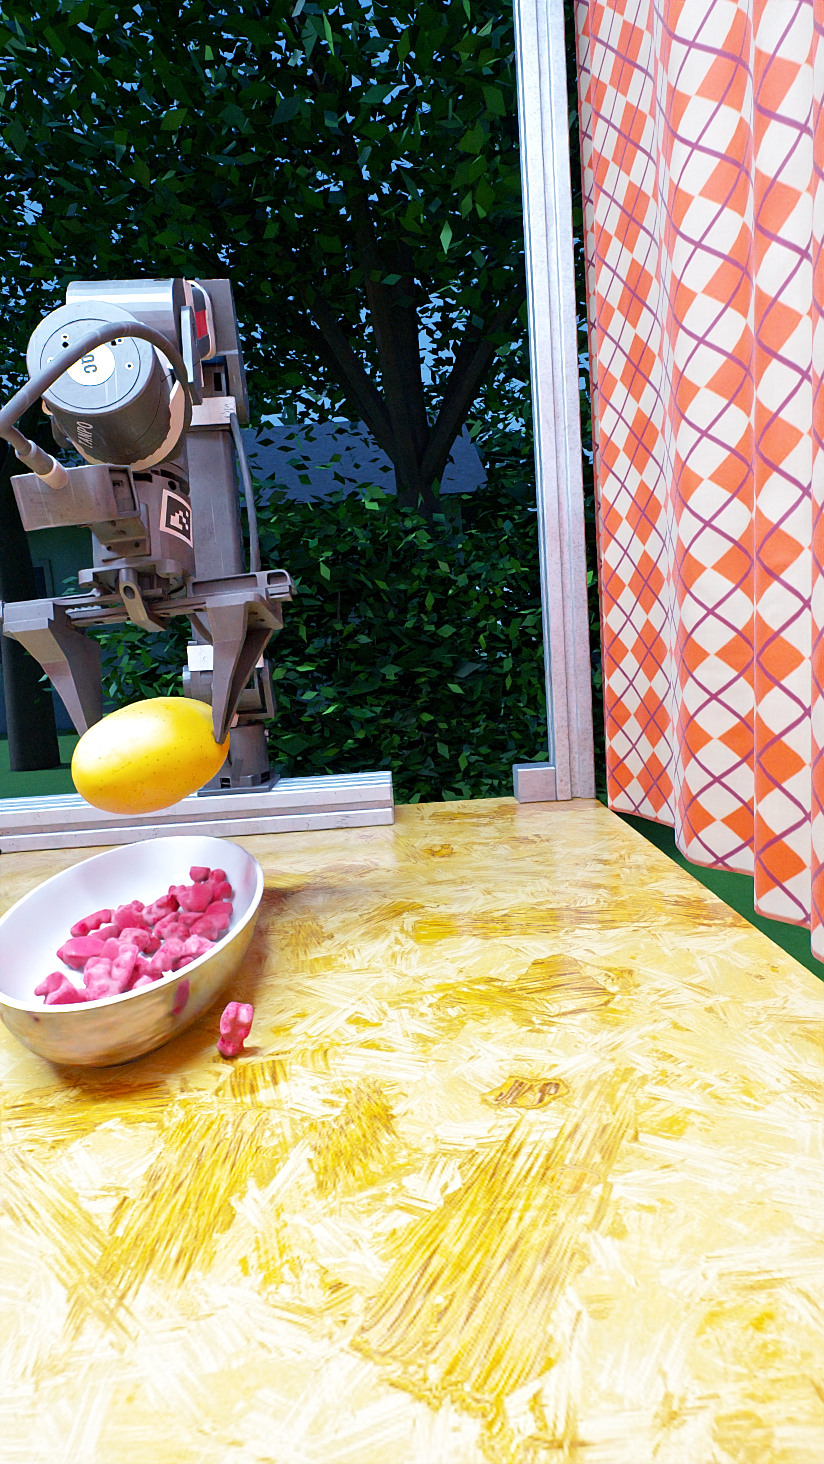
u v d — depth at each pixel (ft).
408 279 16.646
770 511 1.430
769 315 1.386
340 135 13.845
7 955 1.320
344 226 16.092
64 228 18.027
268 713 2.537
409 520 11.474
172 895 1.702
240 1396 0.631
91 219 14.436
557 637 2.620
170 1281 0.752
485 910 1.690
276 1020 1.260
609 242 2.224
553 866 1.967
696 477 1.752
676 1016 1.184
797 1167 0.846
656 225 1.993
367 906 1.768
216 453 2.338
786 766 1.468
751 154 1.507
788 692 1.446
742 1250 0.741
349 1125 0.974
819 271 1.191
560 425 2.561
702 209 1.653
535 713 11.988
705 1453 0.564
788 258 1.344
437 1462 0.570
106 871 1.775
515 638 11.987
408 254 16.595
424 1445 0.583
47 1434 0.611
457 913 1.684
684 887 1.747
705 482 1.736
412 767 12.525
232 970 1.257
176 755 1.371
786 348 1.367
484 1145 0.918
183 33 10.269
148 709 1.393
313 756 11.826
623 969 1.357
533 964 1.402
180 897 1.683
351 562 12.601
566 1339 0.661
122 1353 0.678
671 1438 0.576
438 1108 0.996
